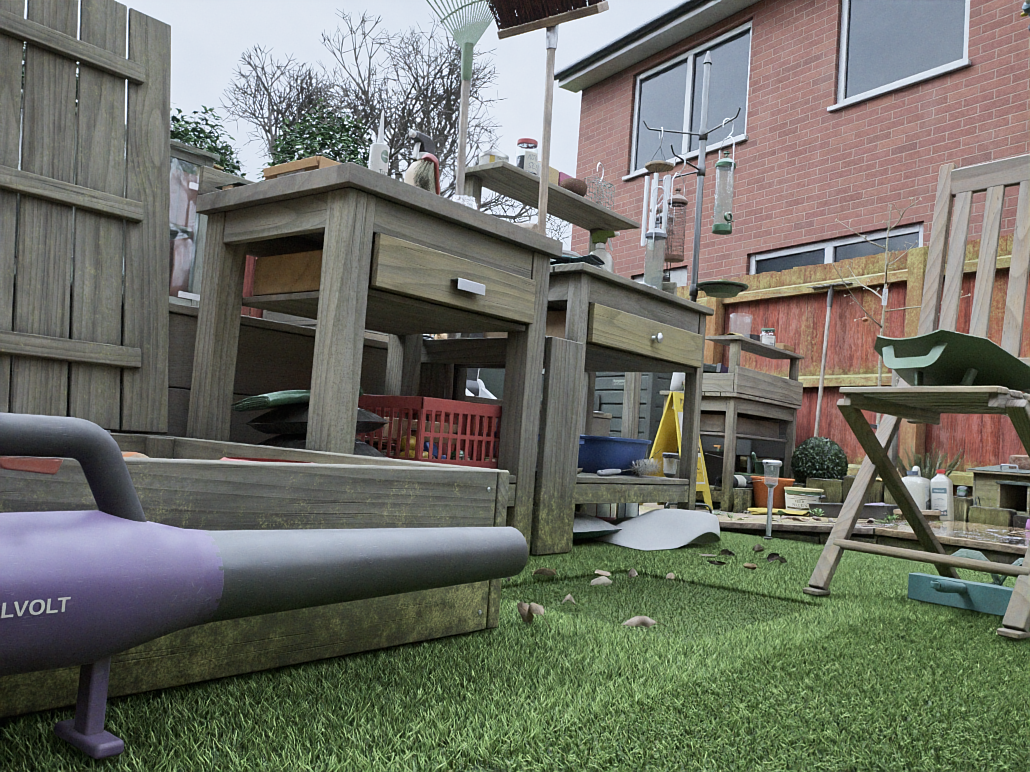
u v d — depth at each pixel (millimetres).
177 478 909
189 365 2089
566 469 2296
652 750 866
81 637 682
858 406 1894
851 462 5548
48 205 1833
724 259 8443
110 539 710
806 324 5953
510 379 2177
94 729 735
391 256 1777
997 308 4850
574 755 849
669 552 2512
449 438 2049
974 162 6385
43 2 1894
